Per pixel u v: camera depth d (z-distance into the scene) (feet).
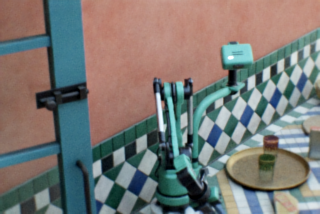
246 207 7.142
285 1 8.728
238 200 7.264
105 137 6.759
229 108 8.303
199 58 7.621
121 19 6.514
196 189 5.809
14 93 5.748
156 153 6.697
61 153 5.471
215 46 7.797
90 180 5.674
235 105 8.395
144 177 7.363
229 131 8.432
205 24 7.549
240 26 8.084
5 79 5.639
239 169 7.812
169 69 7.262
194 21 7.385
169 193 6.720
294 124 8.801
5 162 5.280
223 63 7.029
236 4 7.909
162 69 7.173
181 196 6.726
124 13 6.525
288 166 7.846
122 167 7.042
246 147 8.292
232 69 7.117
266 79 8.802
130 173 7.165
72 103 5.348
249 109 8.667
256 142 8.393
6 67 5.616
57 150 5.455
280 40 8.873
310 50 9.526
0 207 5.911
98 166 6.752
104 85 6.563
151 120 7.210
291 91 9.398
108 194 6.982
